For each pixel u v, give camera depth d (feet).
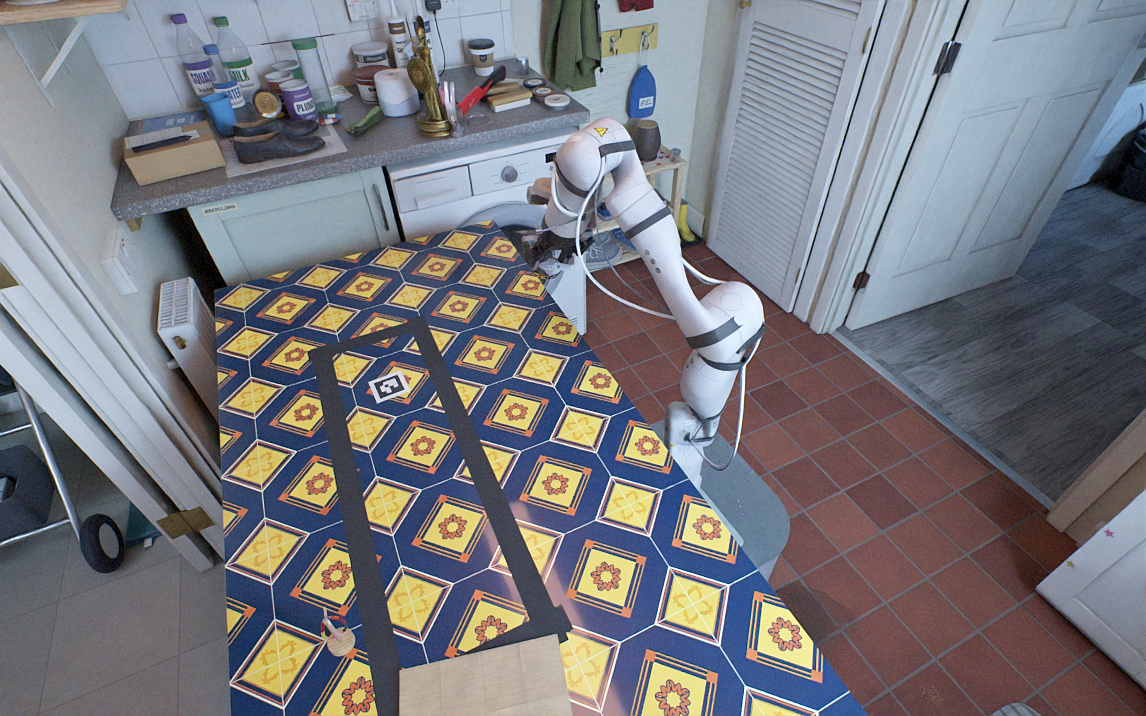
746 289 2.795
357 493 3.169
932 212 6.783
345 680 2.481
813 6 6.120
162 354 4.522
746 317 2.757
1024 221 7.697
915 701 4.518
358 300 4.447
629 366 7.330
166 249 5.552
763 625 2.611
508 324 4.199
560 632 2.607
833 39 6.007
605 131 2.645
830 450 6.300
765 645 2.549
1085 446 6.265
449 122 5.313
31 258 3.286
